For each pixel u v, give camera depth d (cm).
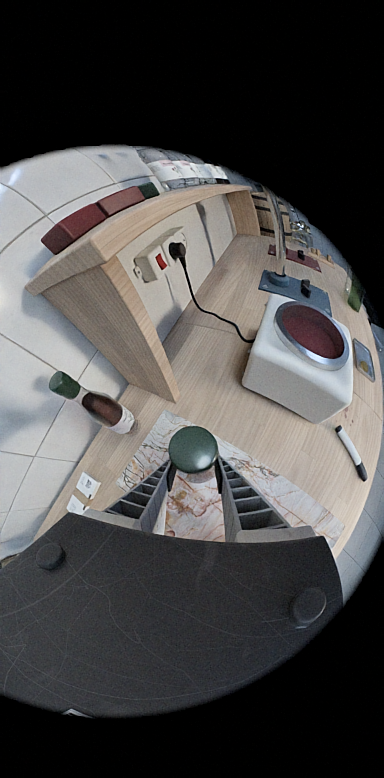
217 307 32.2
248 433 24.1
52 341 24.5
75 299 15.4
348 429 11.5
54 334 24.0
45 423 32.3
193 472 8.3
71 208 10.7
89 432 43.8
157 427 34.2
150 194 7.0
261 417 23.2
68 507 40.2
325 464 14.2
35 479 38.1
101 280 10.6
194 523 25.2
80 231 8.5
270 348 14.9
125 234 6.6
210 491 25.4
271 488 19.6
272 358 15.0
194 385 31.9
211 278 34.8
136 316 13.9
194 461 8.3
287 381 15.5
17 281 15.4
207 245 27.4
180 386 33.6
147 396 37.6
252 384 22.4
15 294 16.4
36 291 15.2
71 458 44.0
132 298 12.4
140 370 27.3
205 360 31.7
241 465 23.5
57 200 8.5
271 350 14.8
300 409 16.9
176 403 33.1
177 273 28.3
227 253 32.6
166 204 5.4
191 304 36.9
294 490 17.0
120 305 13.0
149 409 36.5
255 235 24.6
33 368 24.8
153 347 18.3
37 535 46.7
